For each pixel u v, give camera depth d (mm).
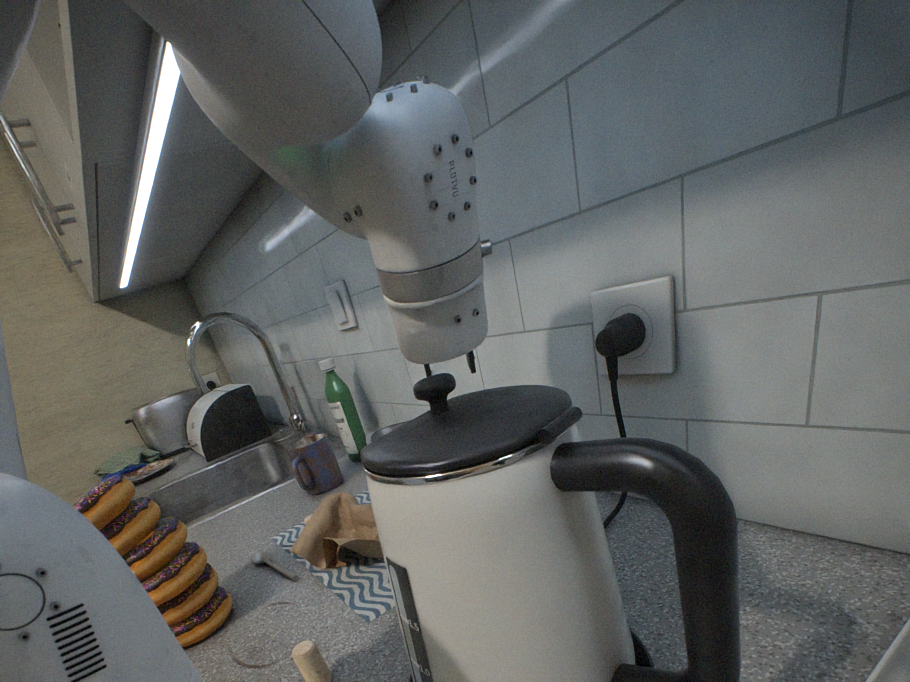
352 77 230
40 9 584
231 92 232
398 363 859
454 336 371
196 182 862
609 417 545
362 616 521
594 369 531
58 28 596
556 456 225
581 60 397
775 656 335
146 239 1123
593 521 257
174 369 1896
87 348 1737
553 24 401
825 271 337
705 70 338
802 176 324
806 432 394
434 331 366
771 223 348
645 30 354
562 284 512
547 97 433
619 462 202
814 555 407
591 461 211
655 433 507
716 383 433
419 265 320
